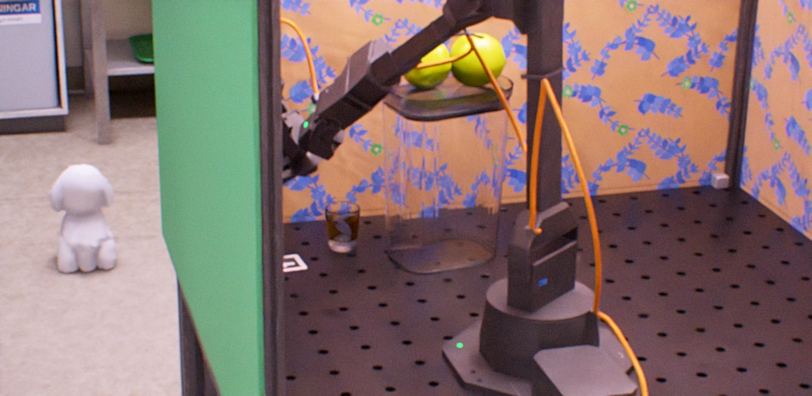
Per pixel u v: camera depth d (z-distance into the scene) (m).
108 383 3.612
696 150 2.346
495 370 1.774
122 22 5.597
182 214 1.924
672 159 2.340
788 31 2.190
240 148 1.473
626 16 2.236
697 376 1.793
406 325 1.903
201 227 1.773
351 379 1.771
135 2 5.584
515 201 2.292
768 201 2.287
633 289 2.013
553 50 1.687
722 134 2.349
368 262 2.078
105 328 3.877
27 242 4.371
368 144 2.195
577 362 1.700
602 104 2.275
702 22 2.273
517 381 1.754
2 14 5.043
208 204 1.704
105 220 4.532
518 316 1.739
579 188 2.314
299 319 1.913
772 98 2.250
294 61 2.122
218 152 1.604
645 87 2.285
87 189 4.149
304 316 1.921
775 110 2.244
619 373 1.678
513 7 1.647
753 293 2.008
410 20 2.147
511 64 2.212
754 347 1.865
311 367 1.796
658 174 2.343
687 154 2.344
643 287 2.019
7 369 3.667
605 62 2.252
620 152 2.311
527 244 1.719
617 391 1.640
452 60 1.894
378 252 2.110
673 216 2.251
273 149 1.414
